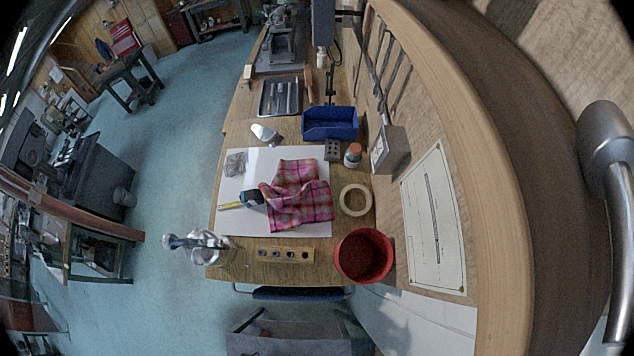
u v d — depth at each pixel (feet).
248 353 2.124
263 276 1.683
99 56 6.870
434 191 0.865
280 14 2.582
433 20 0.199
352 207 1.949
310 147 2.197
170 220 4.815
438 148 0.810
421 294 0.906
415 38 0.195
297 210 1.810
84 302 3.093
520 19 0.201
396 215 1.369
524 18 0.185
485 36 0.216
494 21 0.302
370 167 2.072
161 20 6.309
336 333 3.134
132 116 6.661
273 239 1.821
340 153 2.182
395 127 1.182
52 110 3.423
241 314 3.966
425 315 0.899
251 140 2.248
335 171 2.097
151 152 5.754
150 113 6.605
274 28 2.935
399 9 0.214
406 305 1.171
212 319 3.844
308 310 4.076
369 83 1.896
